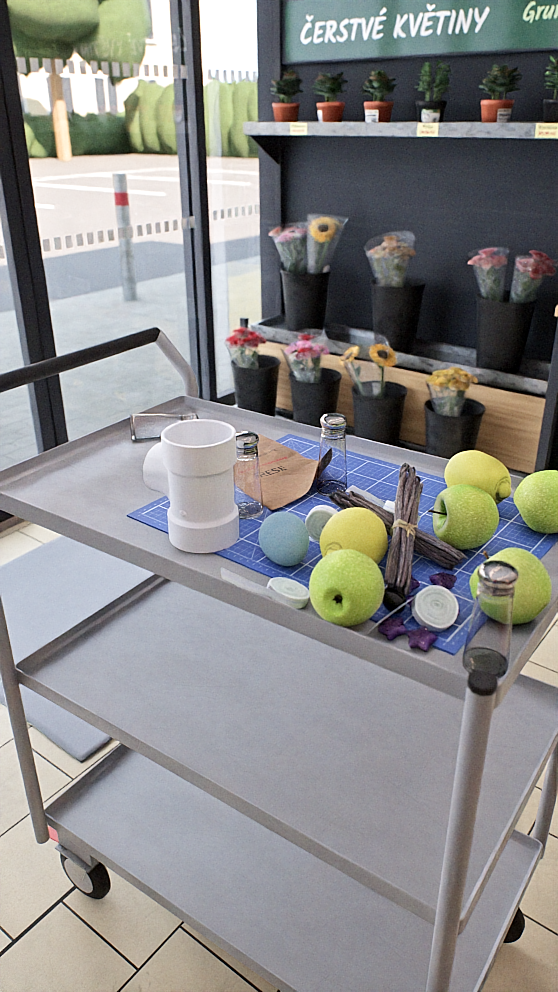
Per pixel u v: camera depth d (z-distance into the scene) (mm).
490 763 1064
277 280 3444
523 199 2693
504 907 1225
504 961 1367
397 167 2937
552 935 1410
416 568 898
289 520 885
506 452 2767
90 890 1449
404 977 1127
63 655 1282
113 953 1386
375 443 1197
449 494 907
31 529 2797
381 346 2694
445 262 2956
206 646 1301
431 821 978
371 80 2719
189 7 2863
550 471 948
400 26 2716
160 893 1230
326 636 785
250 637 1322
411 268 3053
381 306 2924
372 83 2722
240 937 1184
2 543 2708
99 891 1436
